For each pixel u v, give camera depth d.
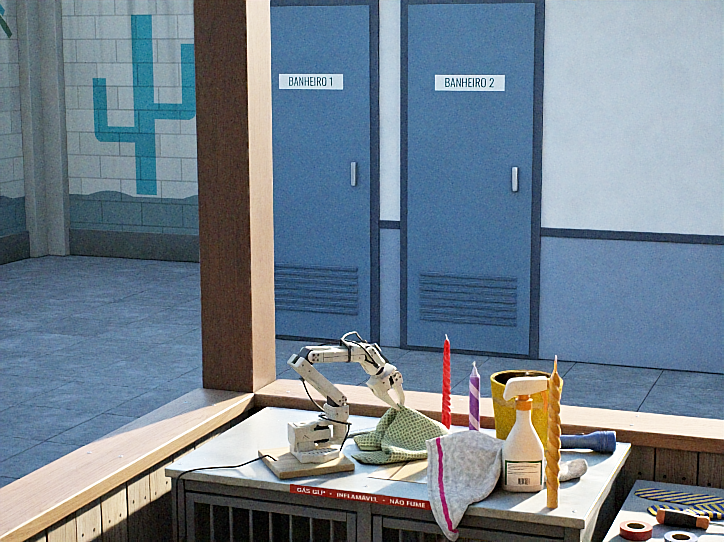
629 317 7.614
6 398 7.023
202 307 3.265
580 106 7.529
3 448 6.150
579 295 7.697
